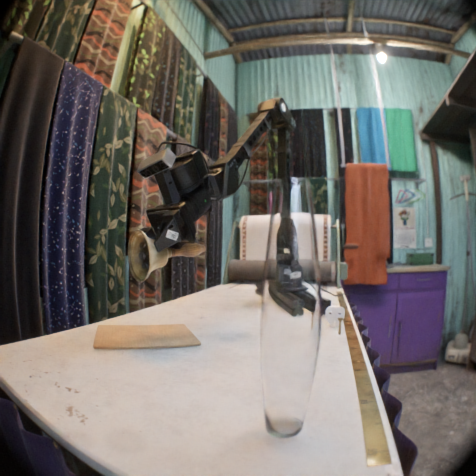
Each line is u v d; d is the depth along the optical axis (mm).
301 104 2682
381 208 1861
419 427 1090
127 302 1274
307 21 2262
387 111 2307
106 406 258
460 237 2125
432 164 2223
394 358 1861
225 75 2633
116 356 412
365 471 159
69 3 637
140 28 1159
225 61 2598
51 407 219
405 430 1111
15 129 483
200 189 571
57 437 184
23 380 249
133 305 995
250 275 1376
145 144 1067
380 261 1857
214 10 2135
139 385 326
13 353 312
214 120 2017
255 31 2582
